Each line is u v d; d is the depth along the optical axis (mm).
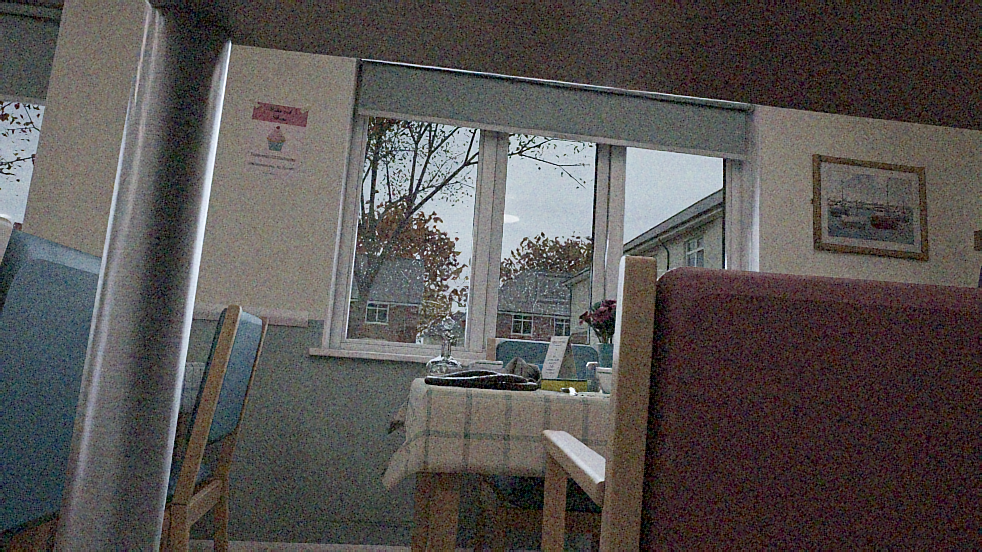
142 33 186
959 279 2874
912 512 618
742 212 2917
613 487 606
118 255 172
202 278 2400
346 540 2339
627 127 2828
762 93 211
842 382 619
